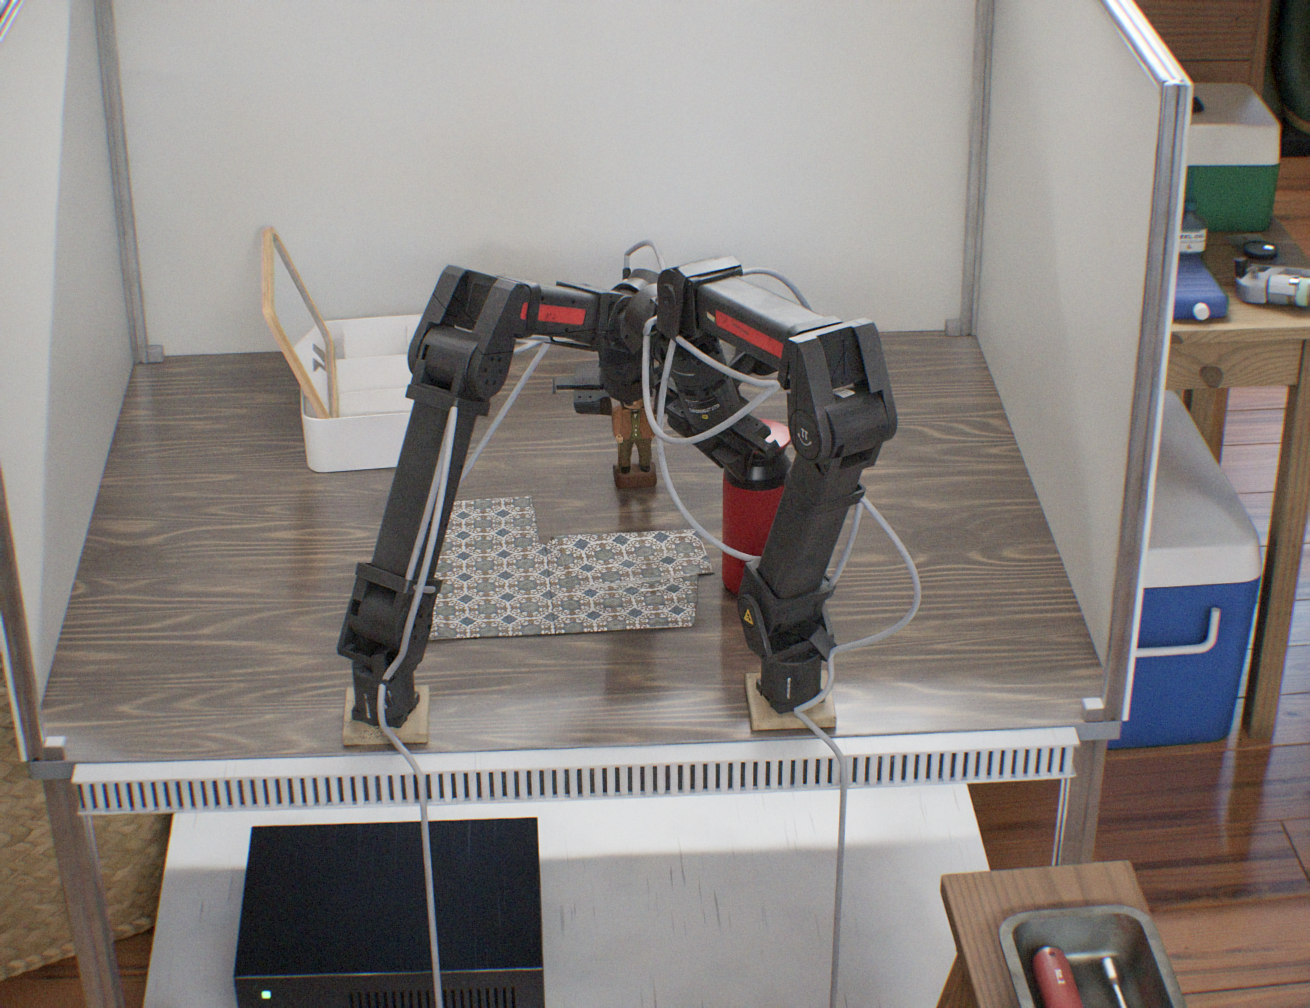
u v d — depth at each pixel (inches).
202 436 118.79
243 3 116.85
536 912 115.22
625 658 101.96
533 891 116.58
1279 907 137.10
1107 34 95.21
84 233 112.30
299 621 104.48
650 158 122.40
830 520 92.33
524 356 125.90
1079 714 98.17
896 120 122.08
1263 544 171.74
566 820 130.44
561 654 102.24
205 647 102.76
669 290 94.97
